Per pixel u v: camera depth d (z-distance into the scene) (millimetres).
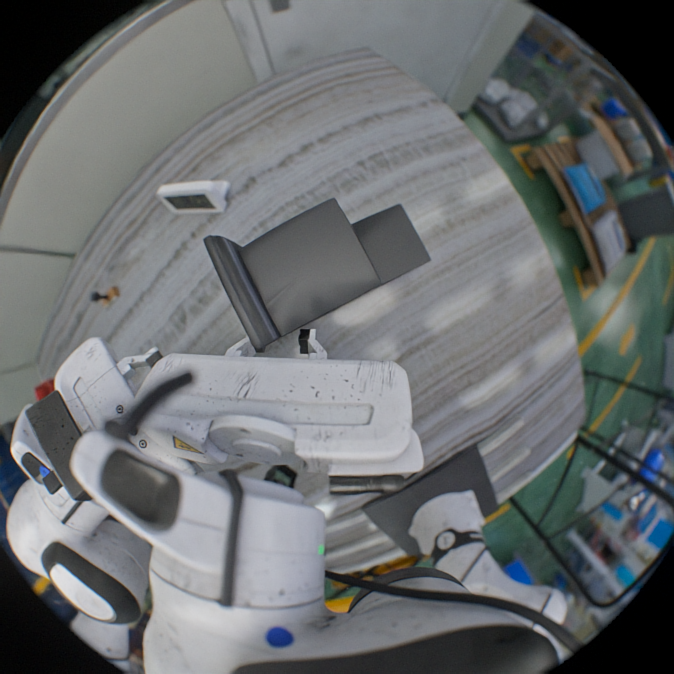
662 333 1044
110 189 390
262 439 117
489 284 381
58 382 111
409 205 366
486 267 377
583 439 453
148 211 371
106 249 383
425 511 408
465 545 282
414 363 406
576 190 785
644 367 1126
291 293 185
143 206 369
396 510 426
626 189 835
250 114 336
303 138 348
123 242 381
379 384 148
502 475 442
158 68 162
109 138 245
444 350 401
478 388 410
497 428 422
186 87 267
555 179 840
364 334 400
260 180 364
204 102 349
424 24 223
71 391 121
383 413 131
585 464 1288
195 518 56
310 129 344
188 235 380
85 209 363
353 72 311
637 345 1098
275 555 61
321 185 364
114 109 182
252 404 135
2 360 297
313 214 174
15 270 225
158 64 151
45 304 450
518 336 393
